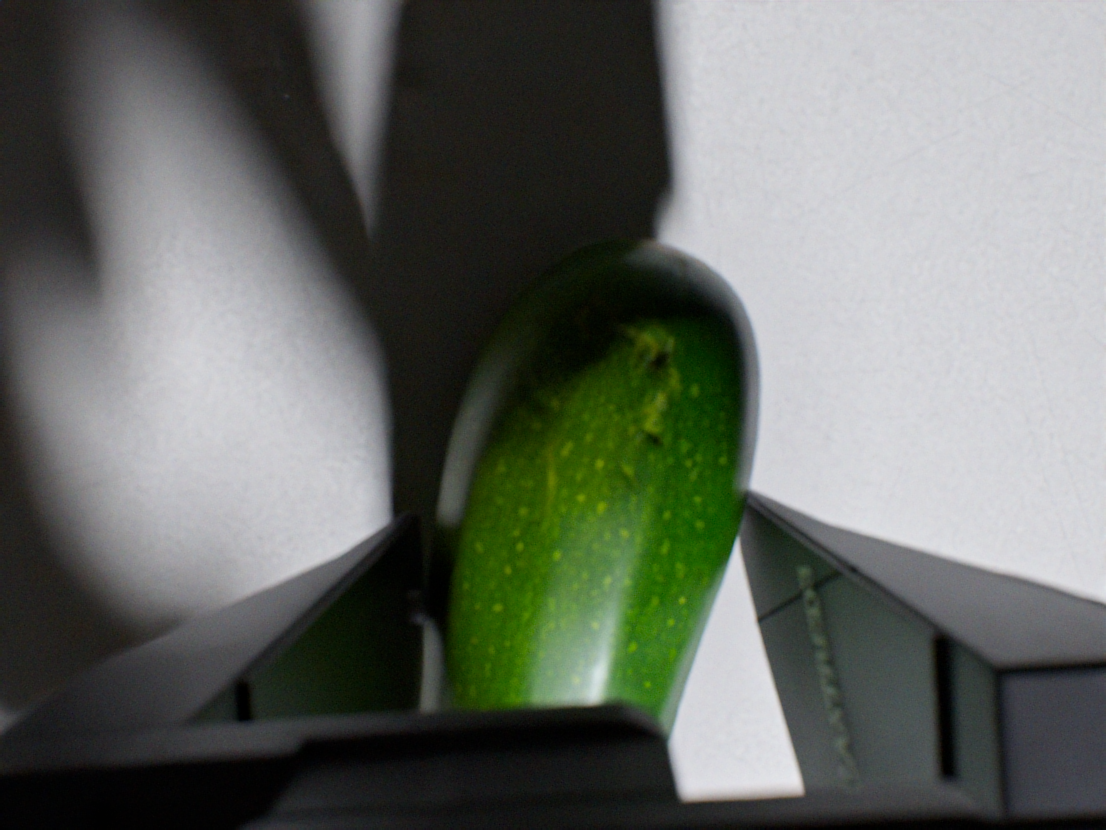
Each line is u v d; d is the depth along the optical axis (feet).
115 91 0.476
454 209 0.512
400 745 0.207
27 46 0.467
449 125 0.505
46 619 0.510
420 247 0.513
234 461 0.514
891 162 0.550
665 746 0.198
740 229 0.541
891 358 0.568
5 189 0.475
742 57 0.526
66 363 0.492
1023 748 0.218
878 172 0.549
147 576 0.515
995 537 0.599
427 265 0.515
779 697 0.408
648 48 0.517
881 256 0.557
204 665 0.262
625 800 0.171
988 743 0.224
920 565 0.305
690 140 0.528
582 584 0.377
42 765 0.205
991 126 0.556
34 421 0.494
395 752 0.207
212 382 0.505
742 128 0.532
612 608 0.380
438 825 0.167
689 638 0.416
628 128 0.521
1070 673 0.216
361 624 0.356
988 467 0.590
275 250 0.500
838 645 0.321
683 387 0.368
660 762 0.191
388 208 0.507
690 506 0.379
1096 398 0.595
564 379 0.369
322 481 0.523
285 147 0.493
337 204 0.502
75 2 0.467
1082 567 0.612
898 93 0.544
